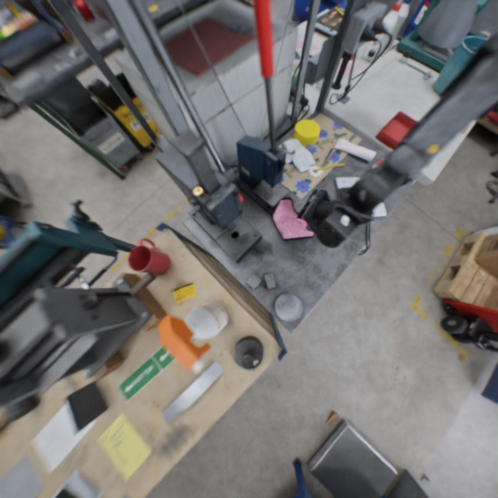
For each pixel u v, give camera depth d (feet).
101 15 3.293
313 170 2.054
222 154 1.927
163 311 1.526
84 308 0.975
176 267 1.662
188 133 0.587
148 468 1.246
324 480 3.180
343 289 4.407
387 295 4.330
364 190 0.834
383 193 0.786
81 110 4.271
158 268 1.495
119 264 4.728
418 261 4.523
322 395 3.813
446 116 0.631
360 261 4.572
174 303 1.578
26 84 2.760
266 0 0.548
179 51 1.328
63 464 1.253
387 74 2.543
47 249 1.557
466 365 3.837
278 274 1.784
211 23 1.433
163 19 3.349
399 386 3.793
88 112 4.407
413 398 3.714
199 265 1.661
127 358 1.463
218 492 3.363
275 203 1.752
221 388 1.393
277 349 1.462
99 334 1.299
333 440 3.399
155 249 1.512
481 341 3.193
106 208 5.202
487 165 5.273
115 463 1.256
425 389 3.750
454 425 3.542
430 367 3.865
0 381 0.744
